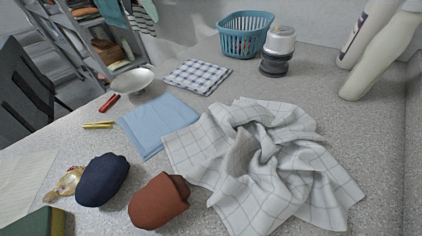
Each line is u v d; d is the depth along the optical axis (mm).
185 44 1058
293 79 453
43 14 1350
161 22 1071
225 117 303
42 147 346
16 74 1072
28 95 1108
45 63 2028
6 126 802
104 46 1426
